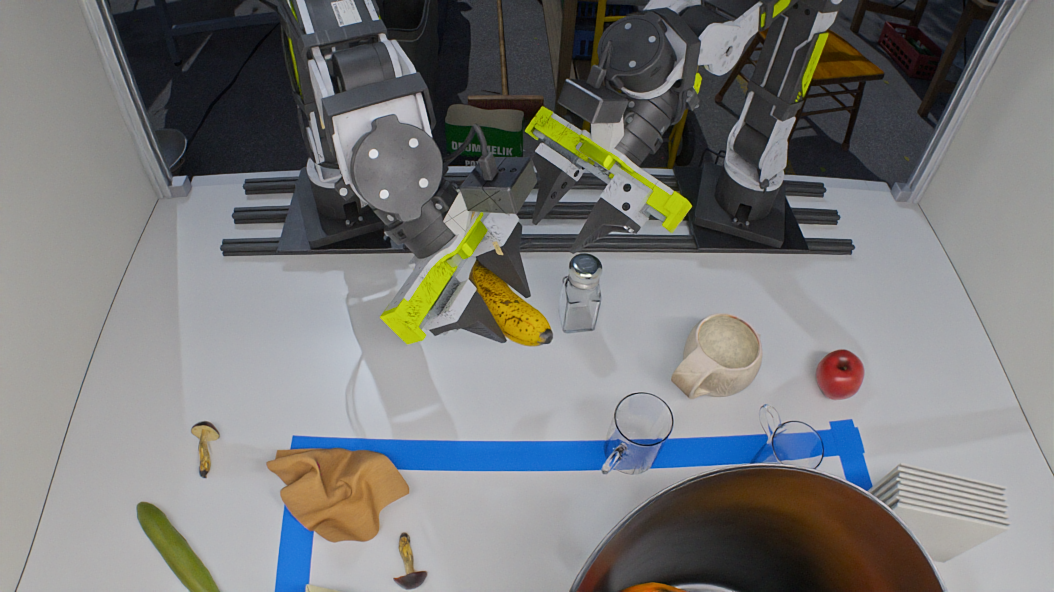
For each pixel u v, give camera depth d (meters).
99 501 0.629
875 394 0.763
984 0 2.153
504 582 0.612
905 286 0.889
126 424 0.698
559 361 0.788
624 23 0.511
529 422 0.733
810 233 0.953
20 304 0.599
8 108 0.560
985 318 0.838
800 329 0.830
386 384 0.758
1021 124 0.730
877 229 0.970
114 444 0.679
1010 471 0.679
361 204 0.872
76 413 0.700
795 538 0.511
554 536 0.646
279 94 2.600
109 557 0.587
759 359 0.693
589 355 0.795
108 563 0.582
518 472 0.692
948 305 0.868
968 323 0.845
